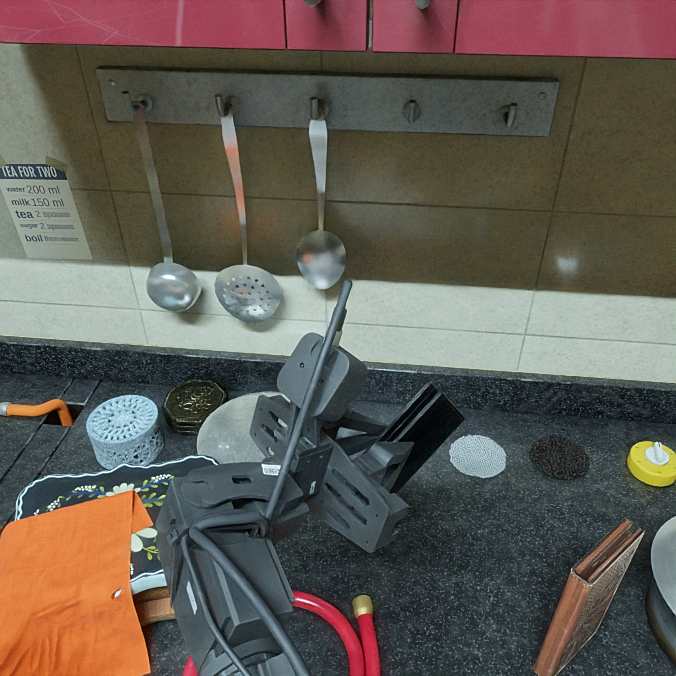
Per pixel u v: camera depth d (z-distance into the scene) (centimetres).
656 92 69.6
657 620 67.7
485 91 70.1
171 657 67.2
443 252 84.8
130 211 86.6
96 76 75.8
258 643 31.5
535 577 74.9
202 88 73.6
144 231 88.3
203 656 31.9
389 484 49.4
